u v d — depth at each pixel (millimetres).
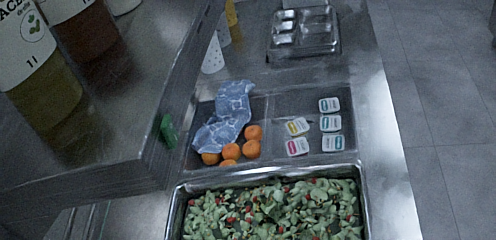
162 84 308
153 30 369
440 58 2520
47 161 267
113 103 300
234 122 1051
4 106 327
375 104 1016
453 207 1876
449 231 1807
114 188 290
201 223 873
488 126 2170
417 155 2045
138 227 822
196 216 880
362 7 1319
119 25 391
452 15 2876
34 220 340
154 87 307
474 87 2358
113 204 858
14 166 267
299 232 870
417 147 2074
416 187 1936
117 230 818
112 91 310
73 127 287
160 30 367
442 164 2014
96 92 312
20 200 271
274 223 883
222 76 1102
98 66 339
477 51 2587
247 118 1085
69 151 271
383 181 882
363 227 872
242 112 1081
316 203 873
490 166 2013
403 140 2100
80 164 262
